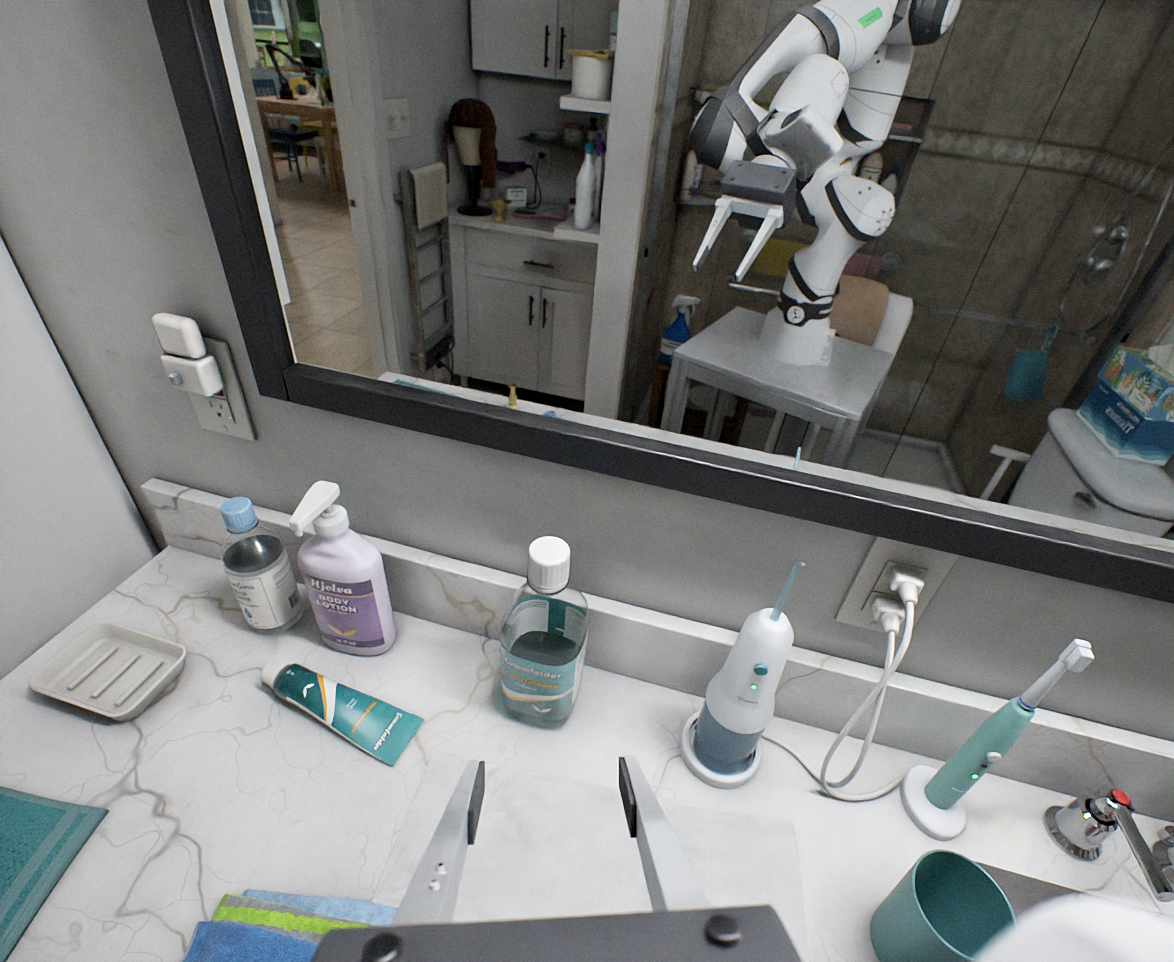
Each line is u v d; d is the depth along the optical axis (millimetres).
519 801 557
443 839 162
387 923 458
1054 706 575
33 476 638
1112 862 562
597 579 631
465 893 492
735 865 530
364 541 603
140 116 458
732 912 105
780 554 550
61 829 494
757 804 577
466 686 651
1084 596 495
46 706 583
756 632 487
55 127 482
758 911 105
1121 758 563
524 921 102
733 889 514
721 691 539
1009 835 573
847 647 598
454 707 629
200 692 612
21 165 512
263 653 657
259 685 626
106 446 717
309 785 550
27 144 498
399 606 714
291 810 531
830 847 551
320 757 572
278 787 545
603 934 100
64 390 650
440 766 576
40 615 678
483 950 96
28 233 554
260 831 514
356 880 493
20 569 646
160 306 565
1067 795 613
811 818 571
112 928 449
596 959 94
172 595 708
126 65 437
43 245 558
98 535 727
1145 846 496
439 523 643
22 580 650
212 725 586
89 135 479
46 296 596
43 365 624
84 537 710
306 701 591
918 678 593
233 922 440
